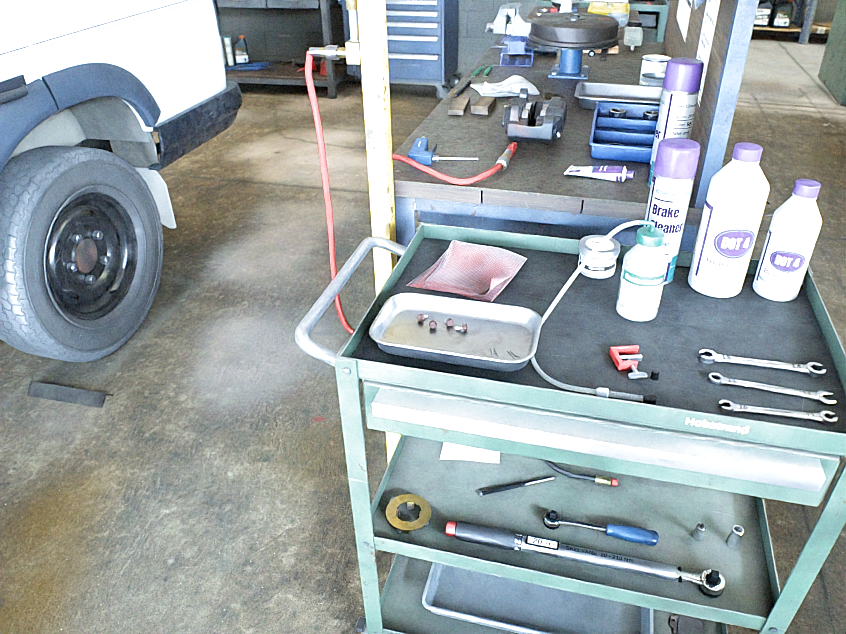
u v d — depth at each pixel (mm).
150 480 1843
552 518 1154
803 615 1456
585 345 968
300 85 5548
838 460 775
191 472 1867
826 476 792
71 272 2158
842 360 894
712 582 1033
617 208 1228
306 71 1207
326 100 5128
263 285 2745
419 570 1420
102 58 2039
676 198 1021
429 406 878
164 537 1677
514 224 1544
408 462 1299
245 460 1905
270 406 2103
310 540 1666
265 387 2184
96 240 2252
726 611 983
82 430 2018
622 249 1178
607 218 1276
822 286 2663
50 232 1969
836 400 846
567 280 1126
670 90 1156
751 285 1103
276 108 4972
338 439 1973
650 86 1772
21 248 1874
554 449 888
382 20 1122
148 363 2304
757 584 1051
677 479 859
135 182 2317
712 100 1153
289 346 2377
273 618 1484
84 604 1514
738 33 1013
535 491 1231
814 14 7048
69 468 1883
